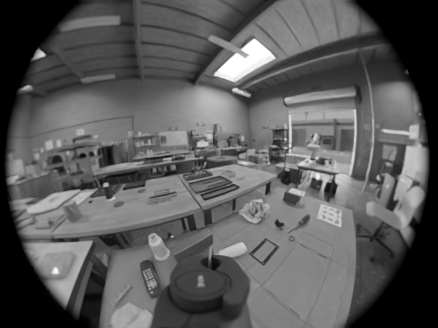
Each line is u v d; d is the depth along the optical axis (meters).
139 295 0.121
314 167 1.317
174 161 2.031
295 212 0.505
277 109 4.597
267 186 0.928
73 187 1.034
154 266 0.241
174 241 0.382
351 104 1.648
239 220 0.524
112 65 1.694
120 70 2.098
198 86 4.304
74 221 0.199
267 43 1.789
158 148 3.906
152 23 0.953
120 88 2.543
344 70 1.387
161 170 3.717
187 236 0.420
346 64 1.183
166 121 3.894
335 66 1.563
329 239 0.246
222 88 4.963
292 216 0.479
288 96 3.880
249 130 6.546
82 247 0.140
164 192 0.614
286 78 3.474
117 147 2.683
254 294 0.155
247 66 3.356
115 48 1.170
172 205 0.498
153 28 1.070
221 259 0.088
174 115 4.023
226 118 5.452
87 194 0.463
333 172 1.003
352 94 1.415
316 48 1.308
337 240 0.221
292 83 3.478
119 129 2.908
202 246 0.343
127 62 1.899
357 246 0.377
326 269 0.141
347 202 1.131
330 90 2.034
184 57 2.496
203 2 0.696
